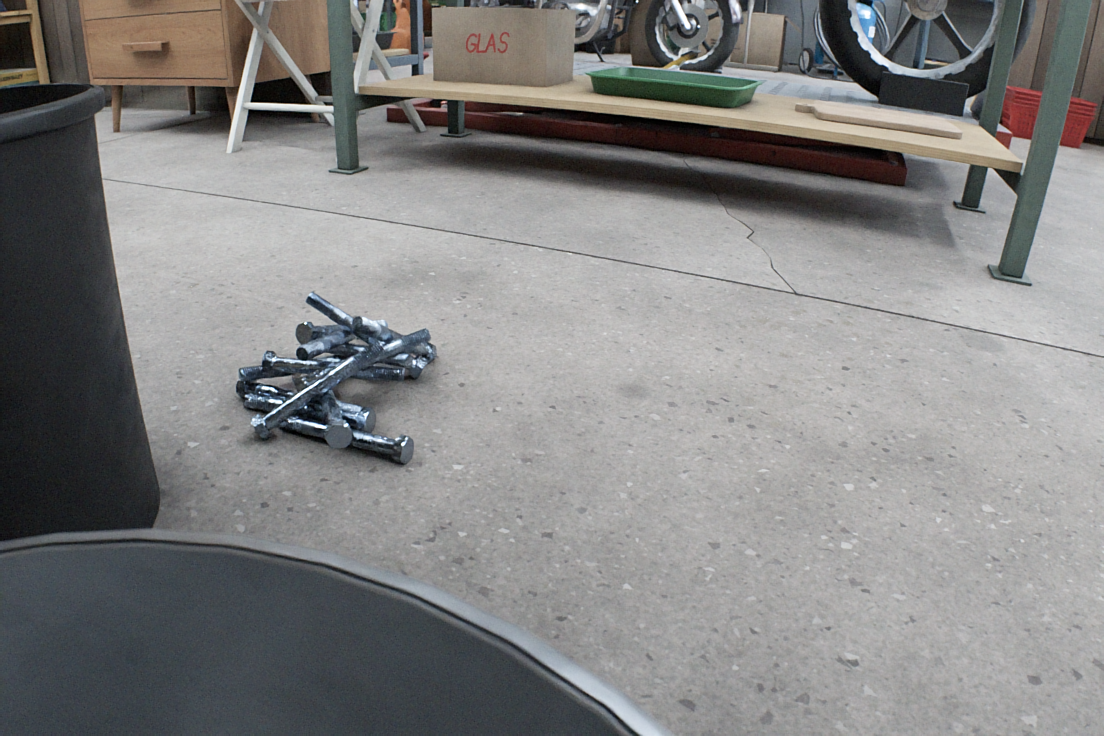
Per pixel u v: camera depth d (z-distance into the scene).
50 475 0.413
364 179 1.560
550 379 0.771
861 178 1.754
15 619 0.149
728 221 1.341
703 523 0.564
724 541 0.544
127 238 1.176
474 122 2.153
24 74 2.793
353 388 0.740
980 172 1.508
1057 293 1.074
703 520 0.567
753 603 0.485
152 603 0.158
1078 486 0.601
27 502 0.404
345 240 1.174
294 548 0.157
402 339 0.707
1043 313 0.991
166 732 0.170
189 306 0.917
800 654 0.442
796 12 5.610
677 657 0.442
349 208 1.348
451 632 0.140
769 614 0.475
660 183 1.595
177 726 0.171
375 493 0.586
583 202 1.422
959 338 0.898
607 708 0.133
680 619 0.472
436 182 1.542
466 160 1.752
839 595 0.490
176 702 0.168
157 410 0.683
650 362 0.813
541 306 0.947
